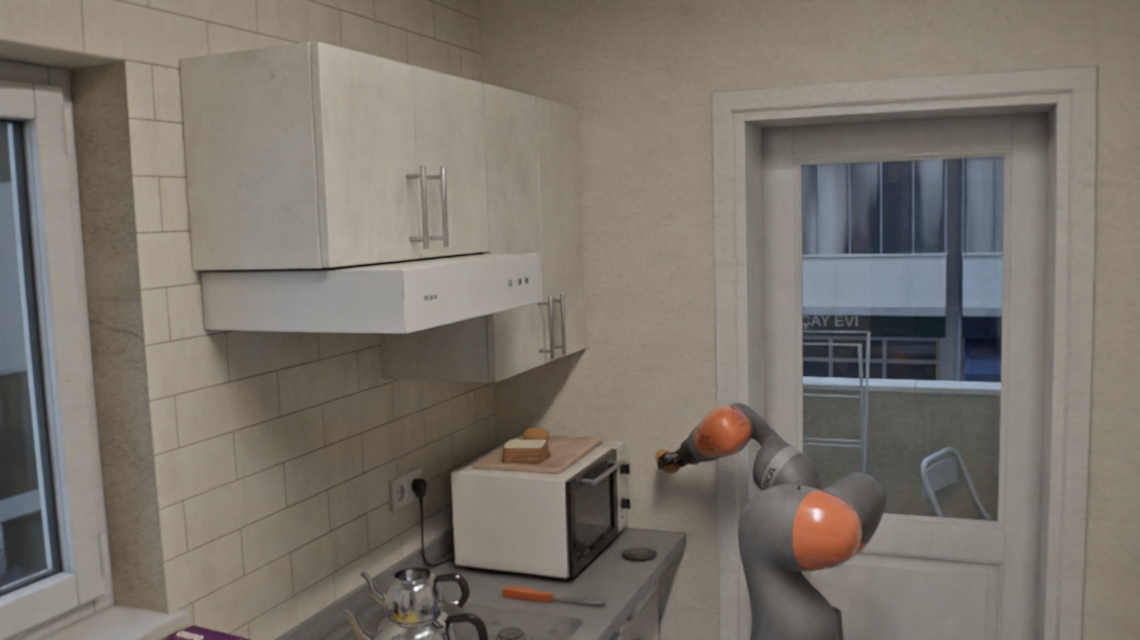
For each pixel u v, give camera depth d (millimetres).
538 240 2581
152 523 1778
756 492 2900
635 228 2838
